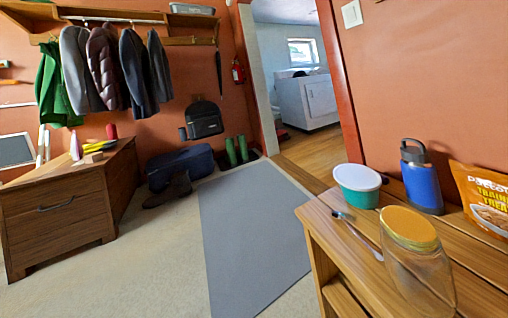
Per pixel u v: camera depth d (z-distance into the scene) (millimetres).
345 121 671
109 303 572
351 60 620
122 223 927
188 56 1597
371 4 527
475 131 376
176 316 519
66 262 737
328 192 509
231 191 1090
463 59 374
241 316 500
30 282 670
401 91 493
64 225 753
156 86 1027
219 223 847
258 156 1541
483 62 350
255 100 1531
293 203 924
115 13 1196
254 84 1537
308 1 2395
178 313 526
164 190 1094
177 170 1193
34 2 982
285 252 669
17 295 629
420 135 469
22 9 1019
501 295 251
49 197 742
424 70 438
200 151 1315
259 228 792
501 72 333
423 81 444
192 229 834
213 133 1330
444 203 423
